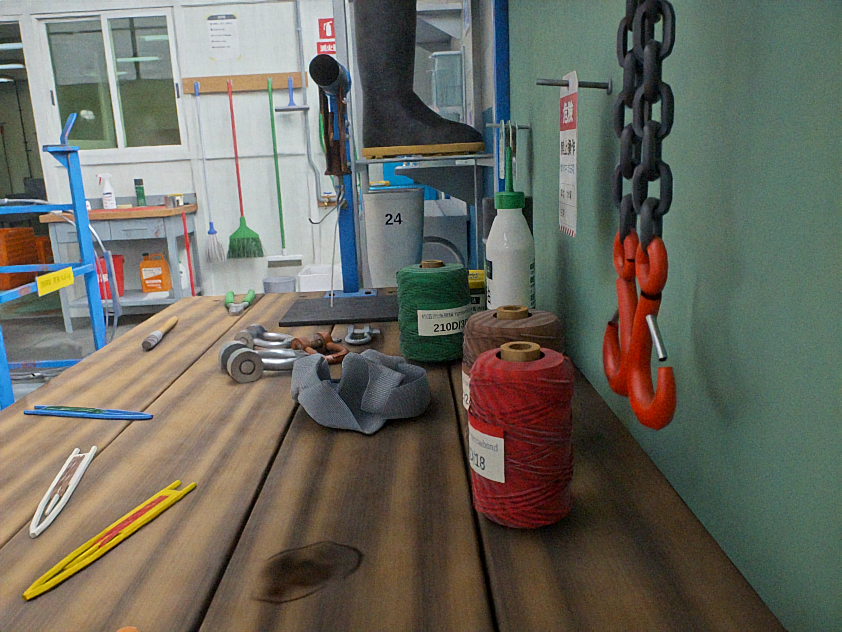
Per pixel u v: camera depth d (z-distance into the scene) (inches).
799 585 13.89
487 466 18.30
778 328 14.27
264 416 28.65
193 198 199.73
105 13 189.15
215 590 17.45
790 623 14.30
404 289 33.42
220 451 25.33
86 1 188.64
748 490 15.94
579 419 26.71
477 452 18.56
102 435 27.35
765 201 14.55
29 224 430.05
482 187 77.52
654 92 14.59
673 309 20.13
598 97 26.93
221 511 20.91
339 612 15.94
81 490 22.71
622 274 17.18
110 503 21.73
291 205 202.11
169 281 200.42
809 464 13.34
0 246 258.65
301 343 36.30
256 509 20.91
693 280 18.57
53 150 123.89
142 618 16.06
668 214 20.15
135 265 205.74
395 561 17.86
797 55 13.06
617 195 16.96
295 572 17.54
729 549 17.09
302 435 26.42
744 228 15.54
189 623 15.82
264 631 15.40
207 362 36.96
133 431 27.67
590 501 20.46
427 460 23.73
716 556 17.40
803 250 13.20
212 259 201.18
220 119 196.29
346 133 46.91
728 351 16.65
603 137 26.52
